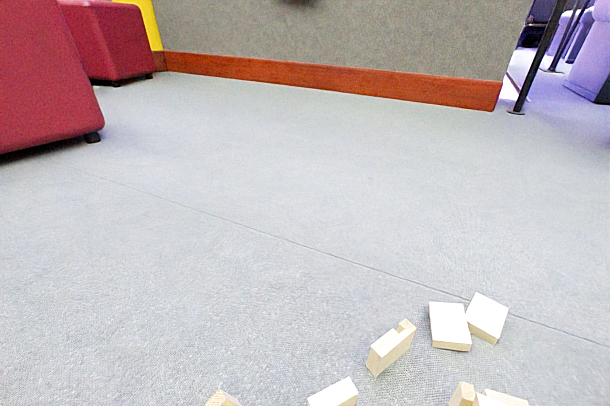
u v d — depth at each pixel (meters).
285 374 0.355
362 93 1.691
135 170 0.801
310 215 0.644
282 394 0.335
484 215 0.665
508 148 1.036
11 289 0.449
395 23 1.452
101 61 1.582
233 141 1.007
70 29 1.515
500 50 1.333
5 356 0.363
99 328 0.398
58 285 0.458
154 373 0.350
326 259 0.528
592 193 0.771
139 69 1.789
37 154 0.870
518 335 0.409
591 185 0.810
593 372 0.368
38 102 0.789
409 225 0.624
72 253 0.519
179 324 0.407
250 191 0.724
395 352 0.355
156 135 1.037
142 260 0.510
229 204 0.671
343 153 0.946
